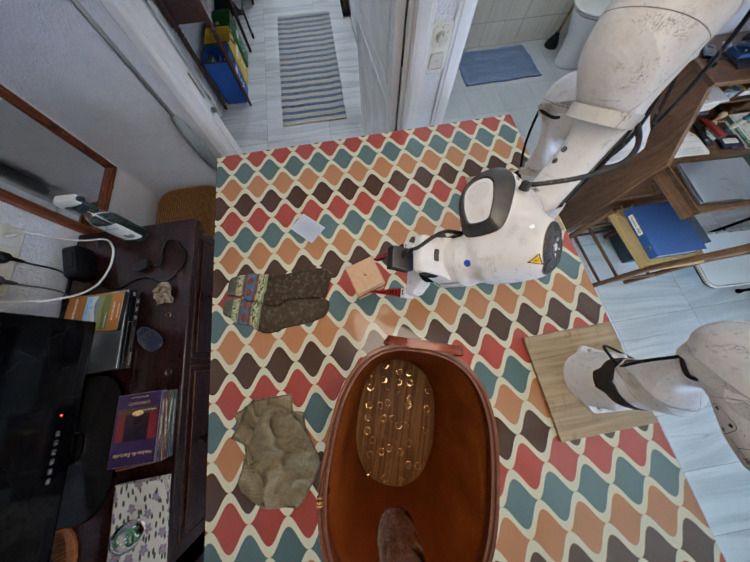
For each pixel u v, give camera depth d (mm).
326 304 783
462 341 750
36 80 824
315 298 790
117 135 1042
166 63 836
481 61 2490
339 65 2514
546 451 657
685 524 605
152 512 672
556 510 617
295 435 667
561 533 603
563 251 839
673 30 233
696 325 1643
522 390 705
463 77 2414
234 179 955
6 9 669
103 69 825
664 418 1474
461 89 2379
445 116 2270
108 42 739
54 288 867
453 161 968
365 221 888
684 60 253
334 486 442
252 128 2258
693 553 587
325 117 2273
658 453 652
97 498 670
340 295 802
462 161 967
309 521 617
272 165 974
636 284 1738
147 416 698
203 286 969
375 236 868
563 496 626
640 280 1644
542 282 806
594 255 1812
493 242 332
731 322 406
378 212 899
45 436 615
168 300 849
